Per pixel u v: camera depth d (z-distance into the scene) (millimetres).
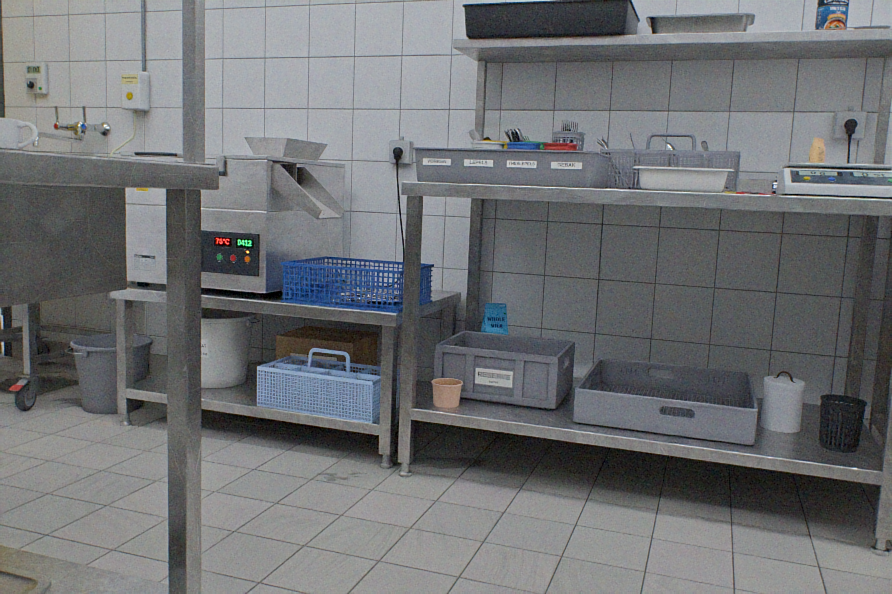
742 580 1833
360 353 2800
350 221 3133
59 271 1060
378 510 2147
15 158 902
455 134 2951
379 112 3039
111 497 2160
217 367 2800
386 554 1890
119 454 2501
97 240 1120
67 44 3478
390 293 2640
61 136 3320
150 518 2036
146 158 2657
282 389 2823
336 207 2658
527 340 2700
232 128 3257
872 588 1820
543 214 2877
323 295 2688
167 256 1252
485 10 2515
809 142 2568
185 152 1240
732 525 2147
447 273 3023
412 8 2950
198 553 1335
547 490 2346
